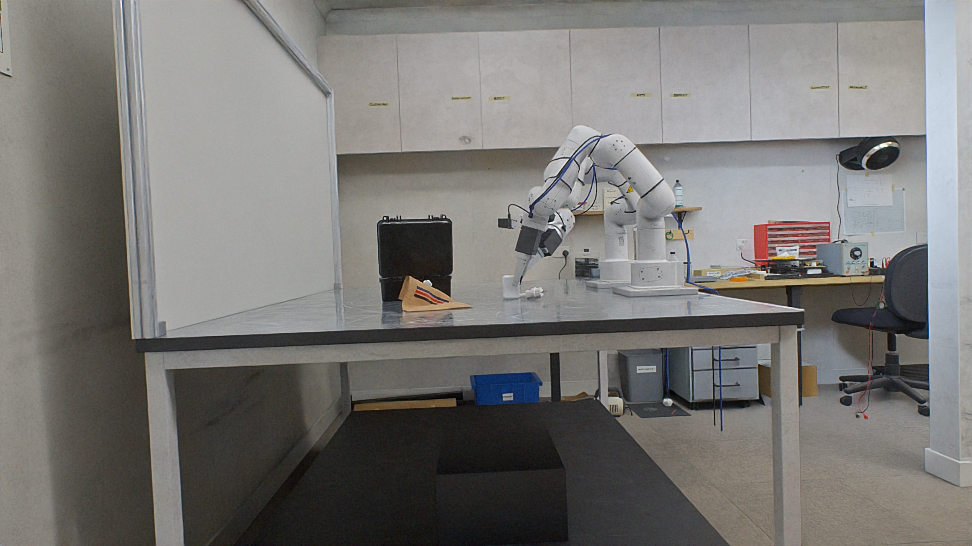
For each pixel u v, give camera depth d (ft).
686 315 3.633
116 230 4.472
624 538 4.656
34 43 3.684
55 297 3.782
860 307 12.433
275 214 6.173
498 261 12.149
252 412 7.092
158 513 3.579
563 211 6.052
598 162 5.391
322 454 6.951
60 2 3.941
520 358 12.233
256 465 7.154
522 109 11.156
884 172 12.351
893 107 11.384
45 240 3.712
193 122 4.378
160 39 3.943
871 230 12.381
